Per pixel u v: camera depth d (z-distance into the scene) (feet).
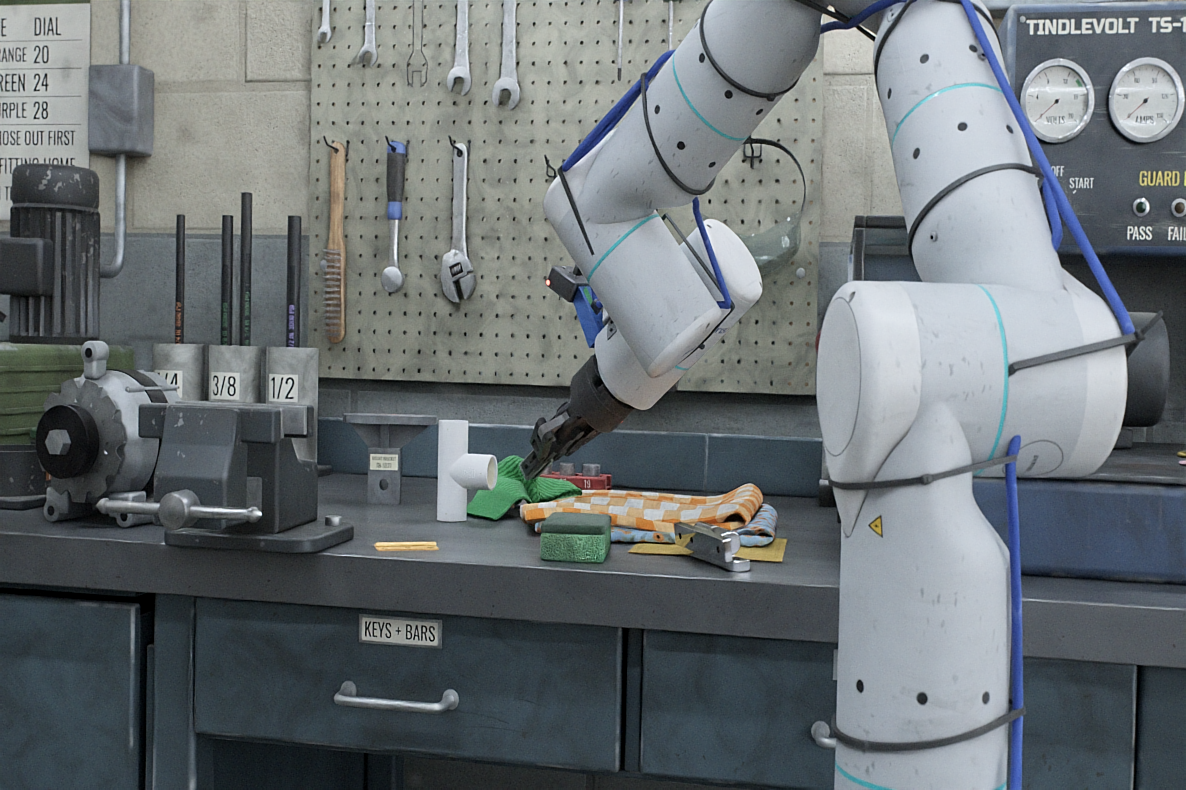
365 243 6.736
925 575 2.935
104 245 7.121
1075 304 3.042
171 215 7.039
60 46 7.118
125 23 6.955
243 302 6.597
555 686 4.201
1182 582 4.134
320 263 6.780
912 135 3.401
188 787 4.508
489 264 6.606
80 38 7.093
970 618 2.939
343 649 4.343
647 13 6.414
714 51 4.024
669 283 4.460
